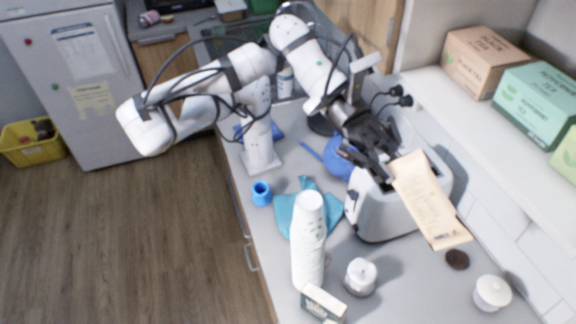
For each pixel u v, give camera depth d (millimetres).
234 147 1342
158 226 2187
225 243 2096
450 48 665
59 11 1800
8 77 2442
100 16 1853
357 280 896
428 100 635
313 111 646
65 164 2569
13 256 2065
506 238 947
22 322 1803
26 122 2604
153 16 2019
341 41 1611
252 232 1087
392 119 682
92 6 1829
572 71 664
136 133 670
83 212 2272
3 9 1693
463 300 929
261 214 1132
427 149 1036
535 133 547
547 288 856
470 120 595
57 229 2188
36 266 2018
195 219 2216
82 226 2199
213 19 2080
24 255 2068
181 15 2129
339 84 616
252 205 1156
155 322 1793
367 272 919
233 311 1823
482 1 648
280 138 1370
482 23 683
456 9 641
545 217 461
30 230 2187
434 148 1152
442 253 1023
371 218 963
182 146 2667
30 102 2603
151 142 670
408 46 662
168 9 2116
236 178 1237
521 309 908
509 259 955
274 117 1457
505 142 557
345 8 799
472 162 1000
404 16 635
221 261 2017
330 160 1162
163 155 2607
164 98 657
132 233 2157
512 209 902
